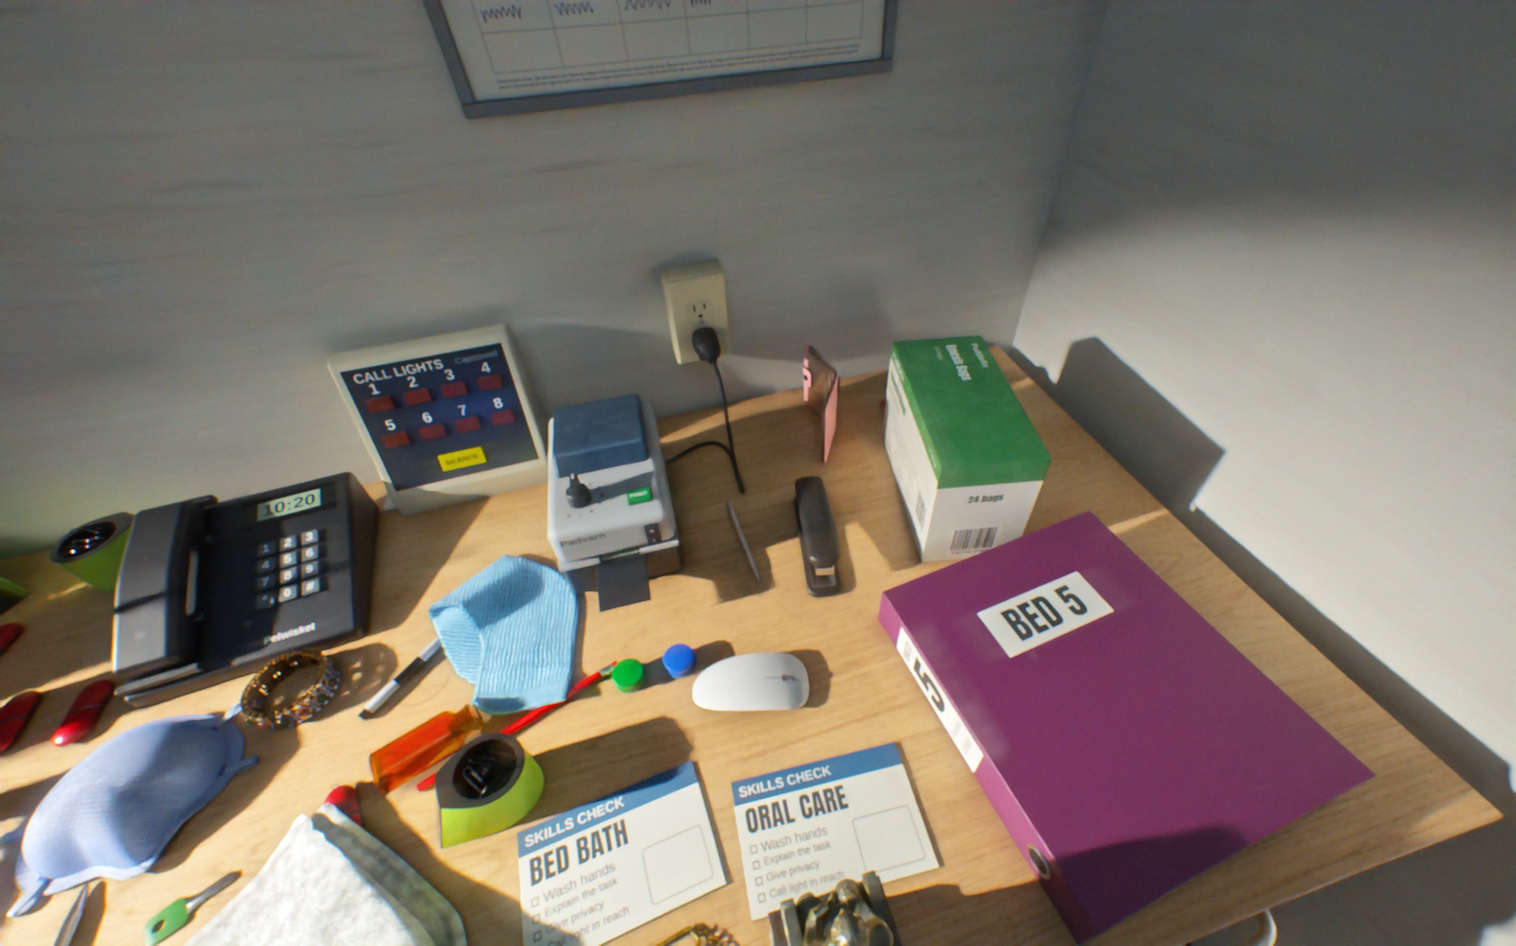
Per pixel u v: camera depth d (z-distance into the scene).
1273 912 0.791
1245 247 0.616
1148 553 0.689
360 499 0.724
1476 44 0.449
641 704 0.582
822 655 0.613
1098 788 0.472
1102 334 0.822
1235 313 0.641
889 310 0.894
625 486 0.641
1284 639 0.611
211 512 0.680
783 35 0.620
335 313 0.668
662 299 0.774
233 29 0.510
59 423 0.666
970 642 0.563
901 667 0.601
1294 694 0.572
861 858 0.484
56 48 0.494
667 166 0.671
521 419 0.747
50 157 0.532
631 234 0.708
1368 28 0.498
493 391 0.725
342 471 0.797
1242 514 0.687
